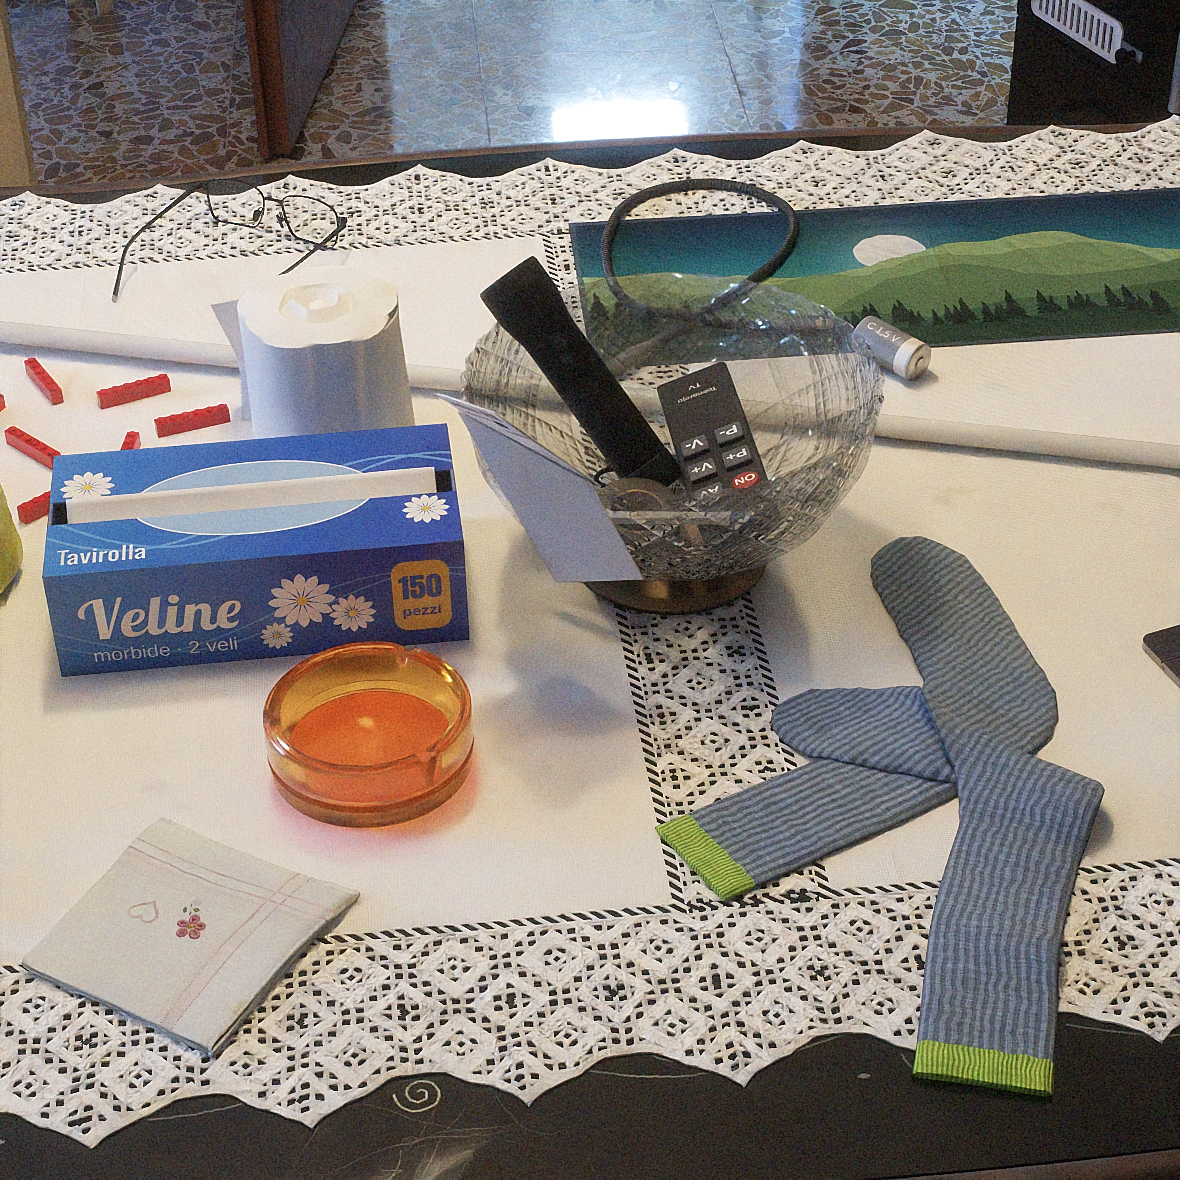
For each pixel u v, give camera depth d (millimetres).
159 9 4031
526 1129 1075
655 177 1804
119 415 1553
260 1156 1065
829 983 1141
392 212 1769
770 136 1856
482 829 1232
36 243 1738
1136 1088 1088
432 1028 1122
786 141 1850
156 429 1530
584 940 1169
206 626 1329
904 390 1560
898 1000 1131
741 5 4001
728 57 3839
